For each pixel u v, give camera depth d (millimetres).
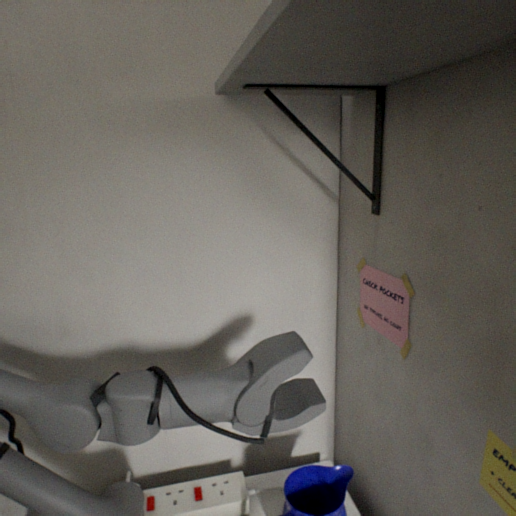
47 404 468
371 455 730
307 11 273
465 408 478
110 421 492
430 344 535
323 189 766
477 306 446
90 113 649
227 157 713
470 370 465
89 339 728
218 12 658
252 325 795
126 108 659
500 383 422
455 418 497
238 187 729
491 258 421
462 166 452
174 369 778
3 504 760
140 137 673
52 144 646
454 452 503
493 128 406
